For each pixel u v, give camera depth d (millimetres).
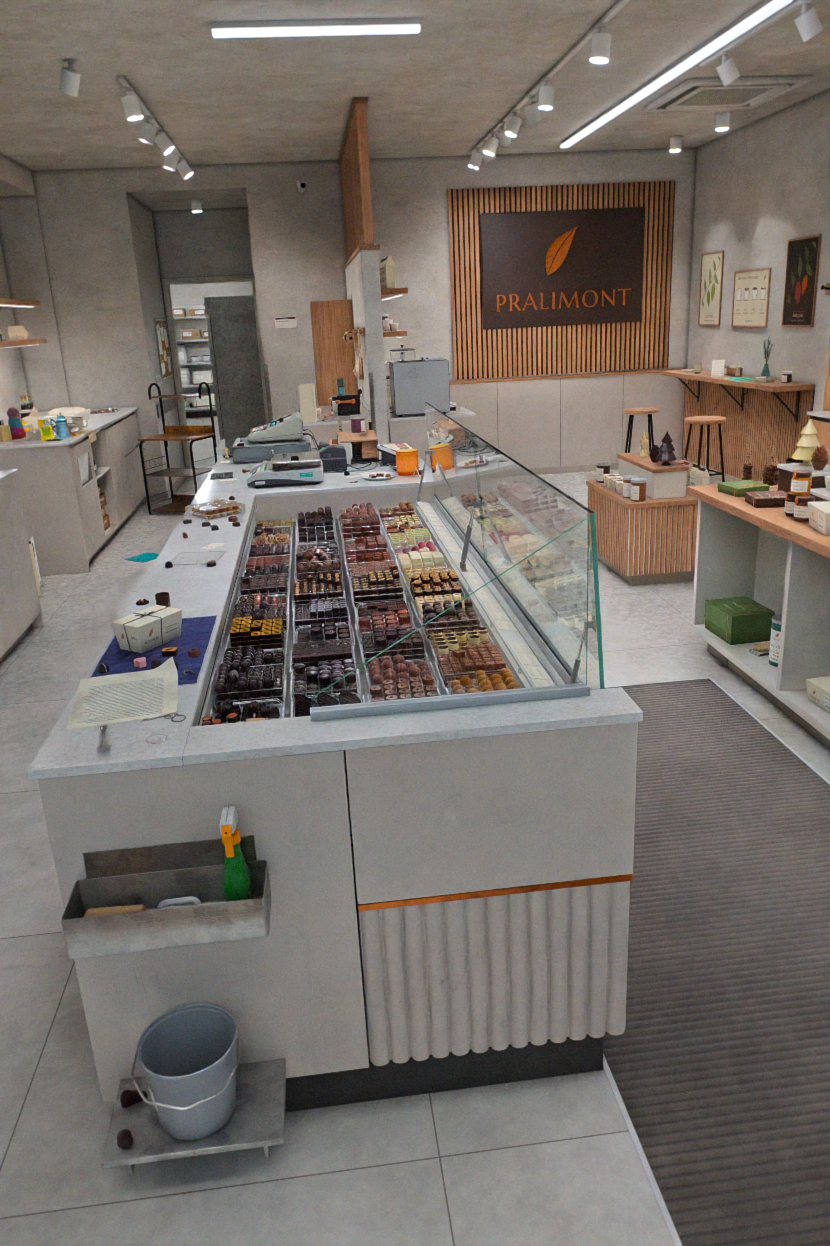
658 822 3007
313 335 7857
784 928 2473
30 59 4791
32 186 8041
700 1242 1660
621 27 4763
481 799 1777
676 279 8979
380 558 3335
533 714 1771
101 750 1713
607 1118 1923
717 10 4564
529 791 1784
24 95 5505
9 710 4175
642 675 4203
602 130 7540
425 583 3006
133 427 8553
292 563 3542
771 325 7513
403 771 1738
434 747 1730
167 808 1705
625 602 5244
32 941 2578
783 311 7284
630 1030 2152
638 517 5355
